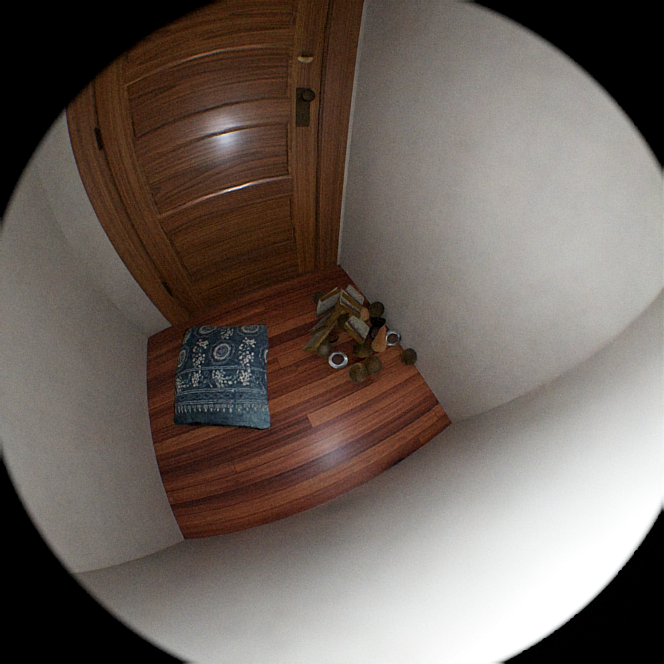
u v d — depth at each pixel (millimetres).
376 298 999
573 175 120
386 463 676
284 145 540
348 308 877
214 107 280
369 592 98
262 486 590
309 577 153
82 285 343
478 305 493
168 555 210
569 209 169
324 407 779
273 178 636
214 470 590
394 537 202
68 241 219
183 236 627
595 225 131
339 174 722
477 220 385
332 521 372
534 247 283
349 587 115
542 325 327
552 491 90
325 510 485
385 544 192
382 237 761
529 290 334
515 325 400
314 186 746
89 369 347
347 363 887
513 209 286
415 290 720
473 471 268
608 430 72
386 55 196
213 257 793
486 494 179
